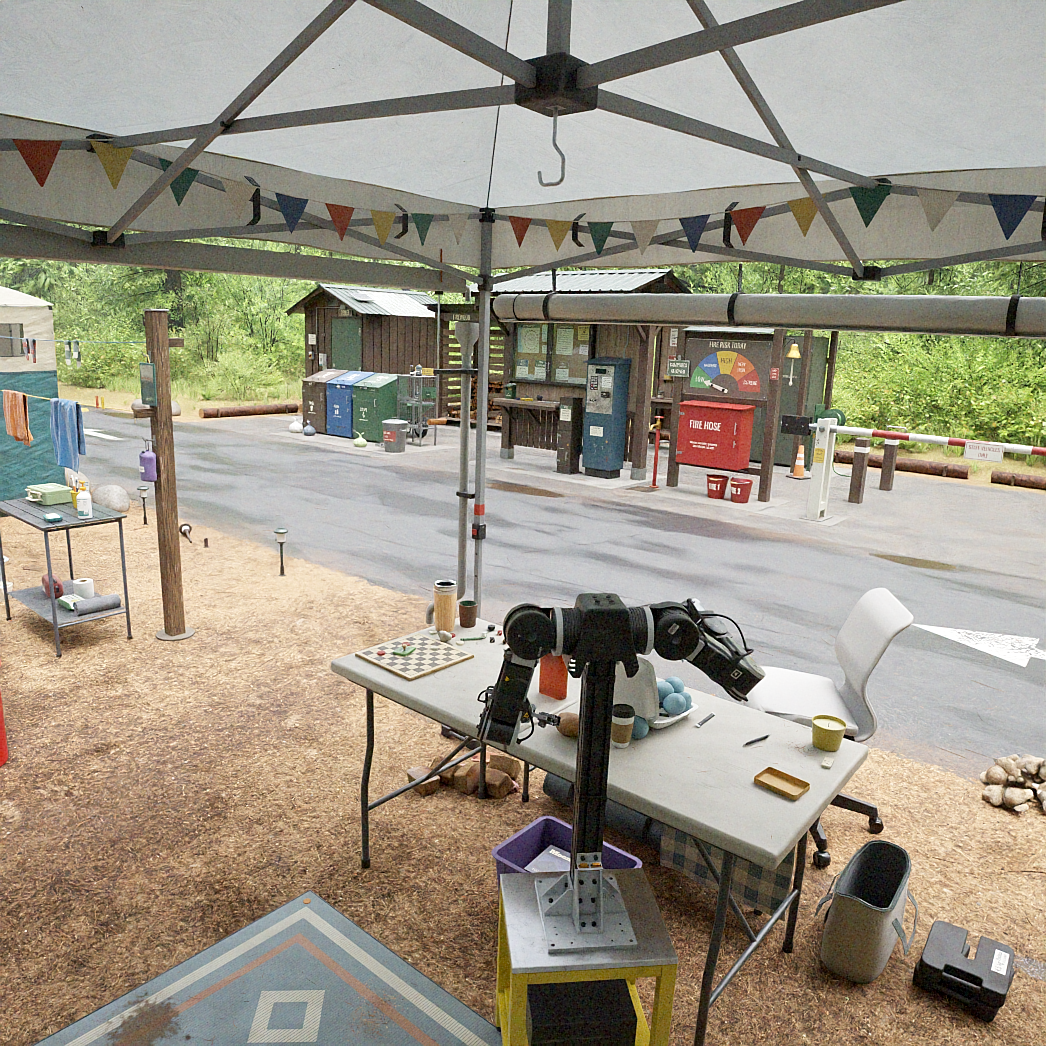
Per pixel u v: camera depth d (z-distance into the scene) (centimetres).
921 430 1366.6
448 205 303.1
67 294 2481.2
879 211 227.1
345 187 266.7
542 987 189.7
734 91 199.8
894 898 227.4
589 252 286.2
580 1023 179.7
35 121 192.0
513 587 584.5
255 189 231.6
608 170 261.1
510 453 1199.2
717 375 956.9
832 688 305.4
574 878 179.9
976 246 212.5
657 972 171.6
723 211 257.1
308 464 1090.1
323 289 1572.2
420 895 257.5
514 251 314.3
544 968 167.8
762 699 288.6
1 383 713.8
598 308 284.1
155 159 212.3
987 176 207.7
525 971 167.4
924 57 169.9
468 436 338.8
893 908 223.0
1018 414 1242.3
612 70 104.9
